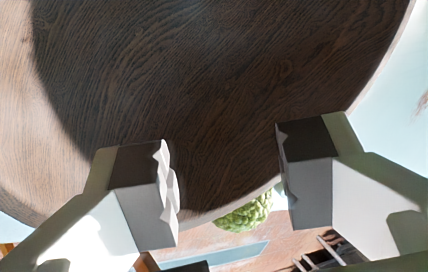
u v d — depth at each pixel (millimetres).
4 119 163
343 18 258
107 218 79
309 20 261
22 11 161
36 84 182
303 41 267
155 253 2132
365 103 410
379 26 253
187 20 234
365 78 267
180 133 257
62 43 190
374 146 490
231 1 242
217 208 258
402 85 435
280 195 431
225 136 271
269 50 268
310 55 270
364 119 430
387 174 70
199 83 259
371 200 72
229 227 328
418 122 531
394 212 62
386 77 403
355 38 262
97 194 79
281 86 276
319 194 82
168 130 253
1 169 157
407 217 60
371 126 451
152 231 86
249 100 274
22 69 171
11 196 162
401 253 55
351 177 74
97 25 203
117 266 83
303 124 87
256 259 2935
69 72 199
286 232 2940
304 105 278
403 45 385
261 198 323
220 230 2369
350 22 258
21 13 161
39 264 64
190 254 2345
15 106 170
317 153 79
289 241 3082
